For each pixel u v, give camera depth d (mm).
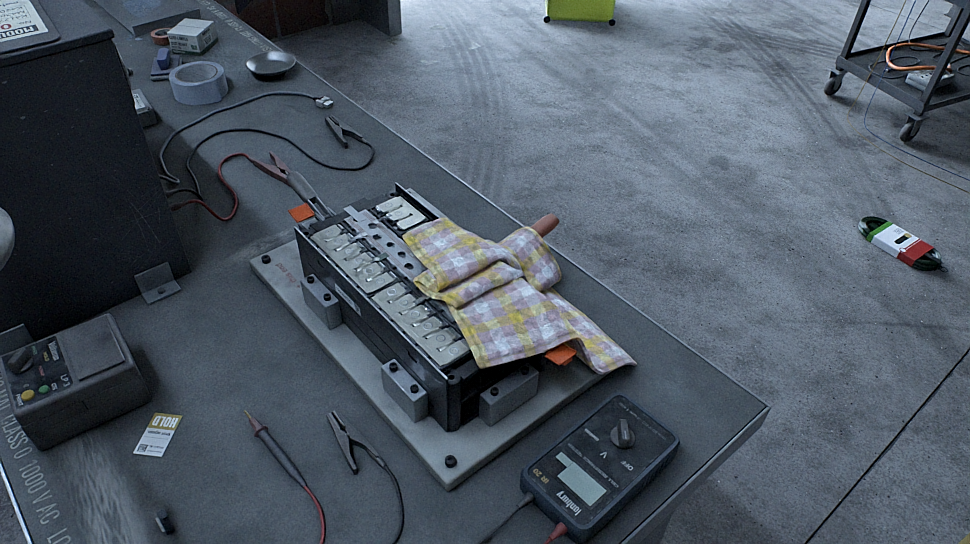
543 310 854
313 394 907
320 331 962
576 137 3045
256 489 805
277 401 897
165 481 808
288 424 872
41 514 772
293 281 1033
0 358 836
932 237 2607
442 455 824
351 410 891
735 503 1773
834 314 2288
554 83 3406
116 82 844
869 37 3949
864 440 1925
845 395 2040
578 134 3064
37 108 801
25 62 768
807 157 2988
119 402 855
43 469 813
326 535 767
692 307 2292
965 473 1856
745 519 1741
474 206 1215
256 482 811
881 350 2176
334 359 933
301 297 1009
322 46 3628
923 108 2976
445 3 4098
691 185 2805
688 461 851
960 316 2299
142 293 1025
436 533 773
